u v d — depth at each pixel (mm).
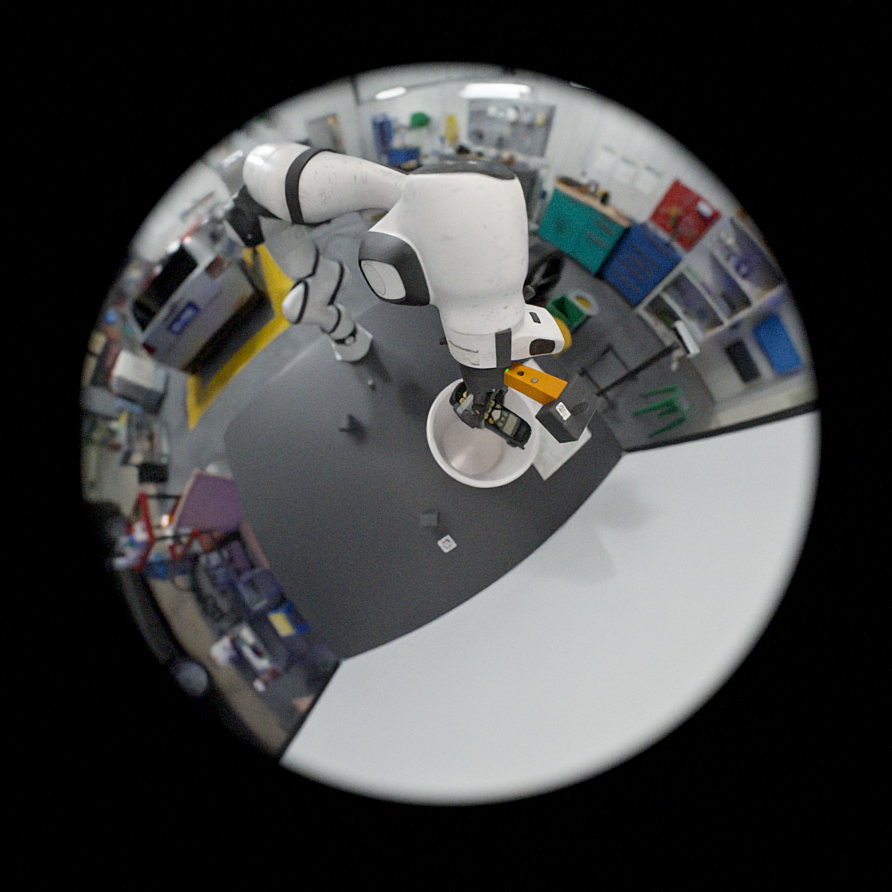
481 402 292
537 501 680
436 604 598
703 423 1572
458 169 61
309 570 611
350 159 108
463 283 123
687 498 293
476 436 727
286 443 720
